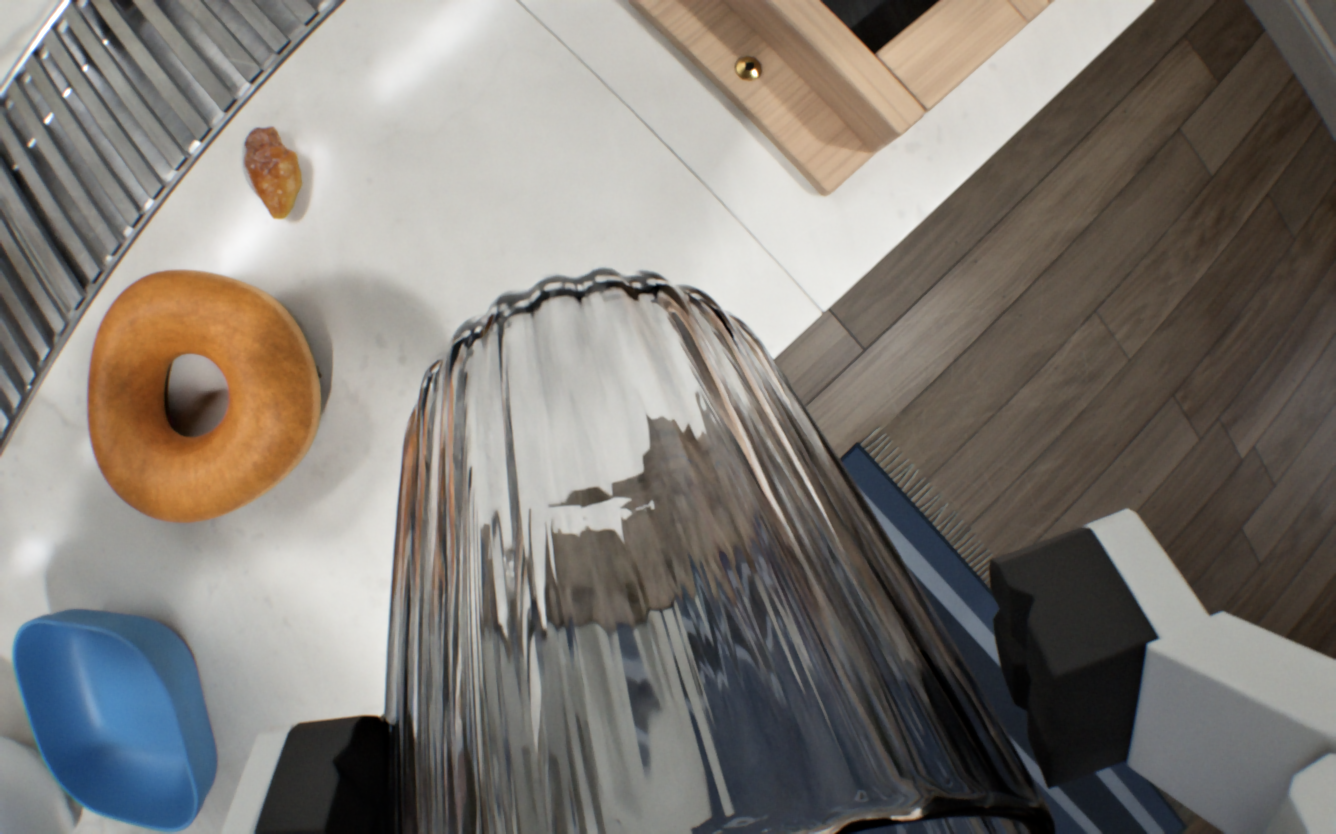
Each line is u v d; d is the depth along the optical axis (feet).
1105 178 3.771
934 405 3.933
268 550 0.982
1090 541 0.211
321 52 0.896
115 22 0.881
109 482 0.838
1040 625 0.195
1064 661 0.182
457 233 0.930
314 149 0.914
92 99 0.897
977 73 0.903
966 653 4.102
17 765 0.918
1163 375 3.913
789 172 0.922
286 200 0.894
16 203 0.915
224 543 0.981
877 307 3.868
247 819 0.219
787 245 0.933
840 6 0.856
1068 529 4.024
